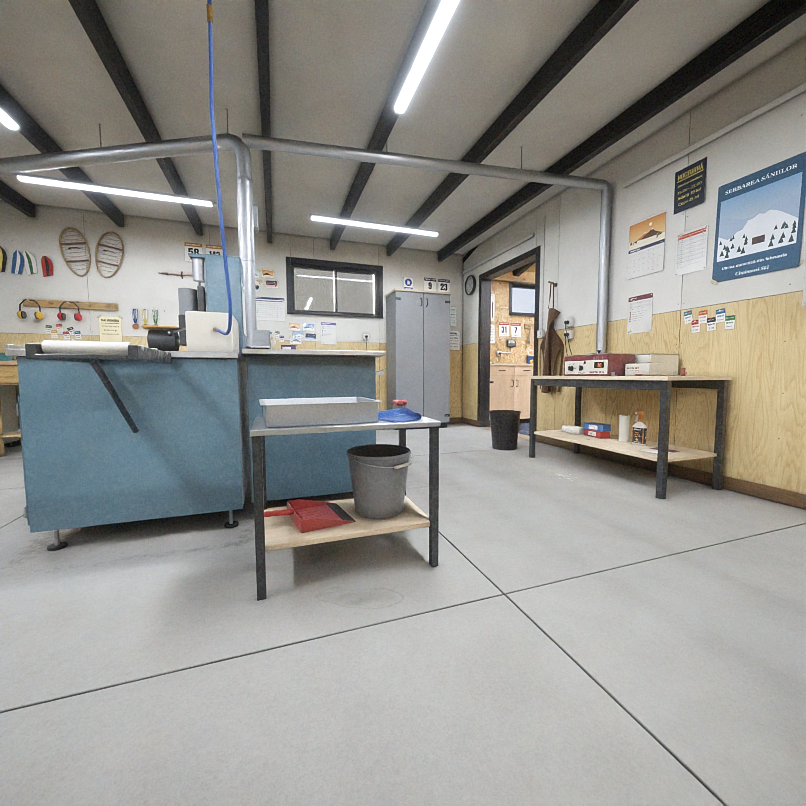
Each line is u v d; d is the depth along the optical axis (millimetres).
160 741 767
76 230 4081
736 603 1221
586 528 1819
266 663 974
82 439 1588
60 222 4048
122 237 4241
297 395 1949
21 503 2202
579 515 1987
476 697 869
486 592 1288
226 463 1783
